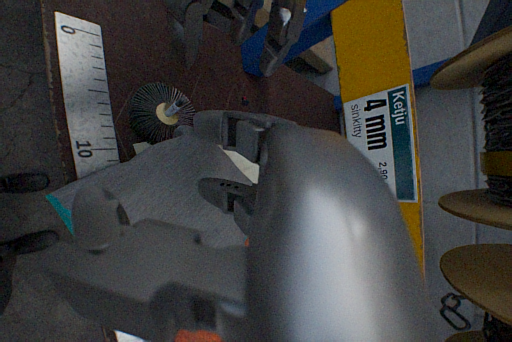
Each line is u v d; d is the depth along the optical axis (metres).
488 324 0.246
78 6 0.131
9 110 0.593
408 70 0.144
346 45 0.171
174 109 0.152
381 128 0.162
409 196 0.155
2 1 0.566
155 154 0.154
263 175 0.057
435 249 0.468
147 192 0.163
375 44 0.155
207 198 0.153
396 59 0.148
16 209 0.602
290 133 0.064
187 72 0.202
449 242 0.446
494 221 0.177
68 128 0.127
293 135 0.062
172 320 0.050
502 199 0.207
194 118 0.130
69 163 0.128
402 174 0.156
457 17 0.373
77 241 0.052
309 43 0.223
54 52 0.122
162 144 0.153
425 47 0.419
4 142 0.584
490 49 0.170
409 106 0.146
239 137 0.107
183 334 0.166
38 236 0.626
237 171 0.231
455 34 0.380
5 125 0.586
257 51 0.244
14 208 0.598
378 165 0.168
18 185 0.584
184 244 0.052
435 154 0.441
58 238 0.674
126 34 0.157
